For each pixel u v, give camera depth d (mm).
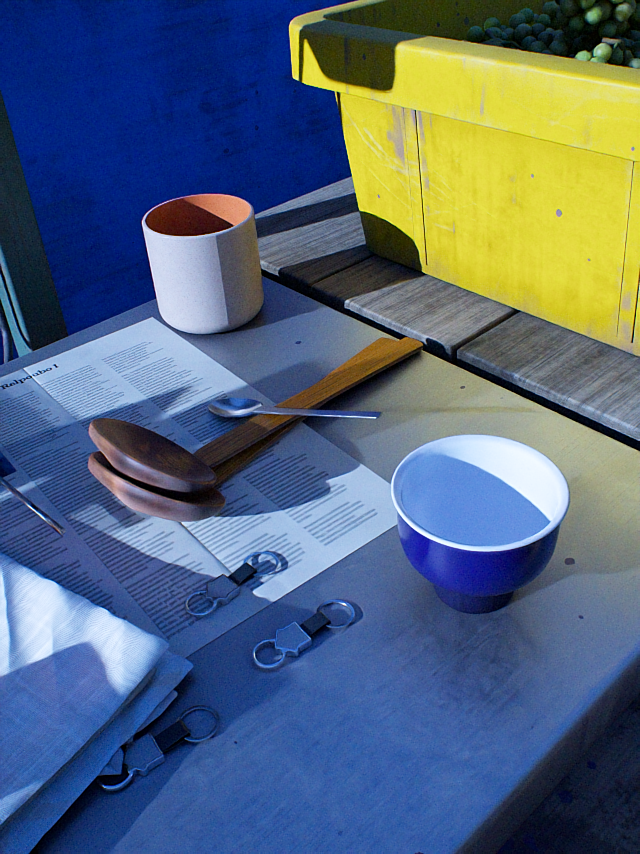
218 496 463
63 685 358
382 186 660
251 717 362
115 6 876
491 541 405
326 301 675
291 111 1061
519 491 410
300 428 526
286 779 338
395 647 387
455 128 573
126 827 326
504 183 568
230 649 392
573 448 495
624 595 404
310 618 398
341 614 404
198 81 964
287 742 351
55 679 361
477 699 362
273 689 372
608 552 427
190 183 996
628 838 384
